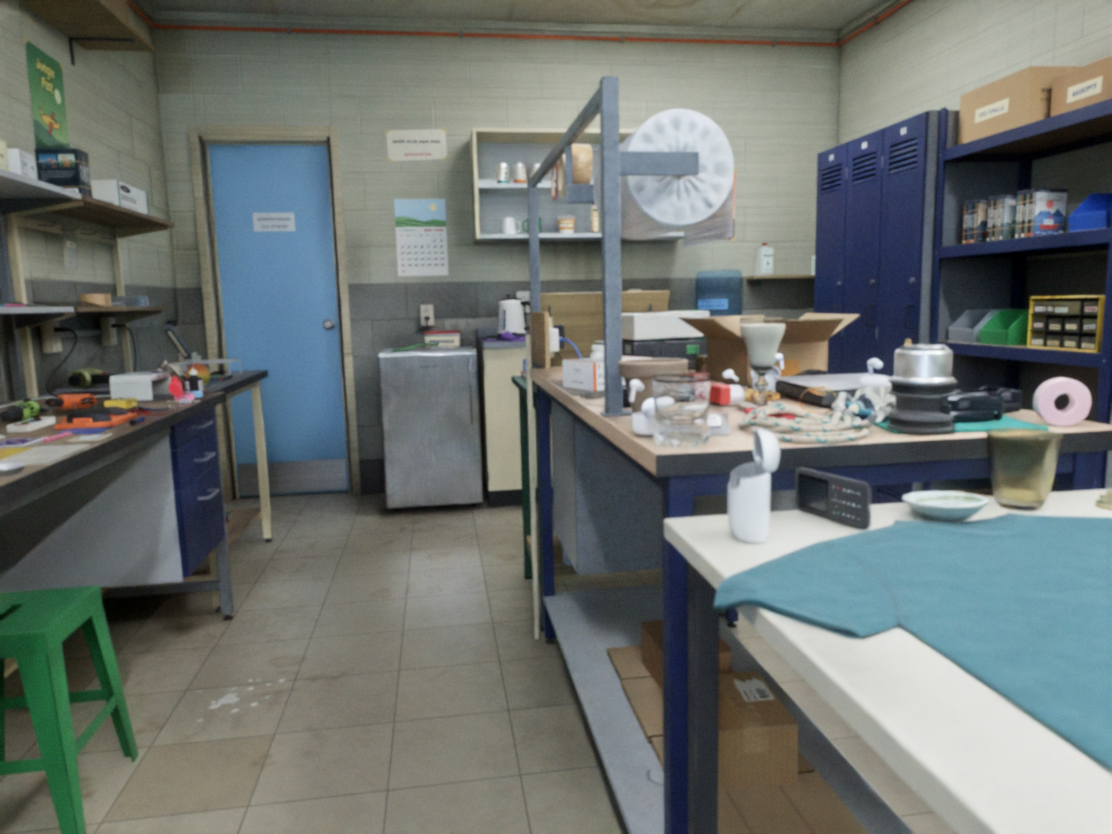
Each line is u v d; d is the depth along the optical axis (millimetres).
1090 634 639
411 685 2284
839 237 3902
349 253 4419
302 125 4287
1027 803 438
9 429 1904
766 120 4678
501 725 2056
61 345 2871
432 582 3126
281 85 4243
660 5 4177
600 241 4627
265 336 4484
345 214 4386
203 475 2527
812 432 1111
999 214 2966
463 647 2528
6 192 2393
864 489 933
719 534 949
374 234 4425
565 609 2402
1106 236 2418
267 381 4520
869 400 1256
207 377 2913
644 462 1094
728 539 928
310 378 4555
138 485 2279
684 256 4717
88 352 3186
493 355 4091
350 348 4479
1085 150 2973
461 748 1955
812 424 1212
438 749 1953
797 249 4820
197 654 2524
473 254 4525
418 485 4120
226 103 4214
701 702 1008
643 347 2202
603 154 1316
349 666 2414
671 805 1131
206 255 4292
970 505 948
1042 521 954
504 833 1638
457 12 4207
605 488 2049
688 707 1036
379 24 4251
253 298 4445
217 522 2658
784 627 678
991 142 2892
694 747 1018
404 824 1674
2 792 1820
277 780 1841
